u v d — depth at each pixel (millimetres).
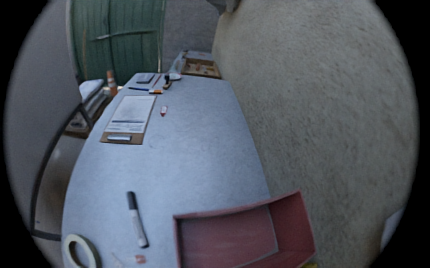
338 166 127
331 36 110
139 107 411
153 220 201
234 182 303
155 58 1591
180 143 352
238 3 552
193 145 357
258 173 334
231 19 712
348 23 57
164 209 224
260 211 250
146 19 1088
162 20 1138
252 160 362
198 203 251
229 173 319
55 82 247
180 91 539
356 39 59
